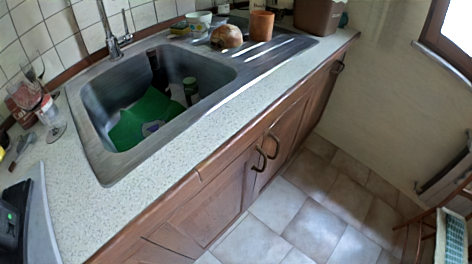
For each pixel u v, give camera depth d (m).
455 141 0.600
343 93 1.100
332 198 1.121
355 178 1.204
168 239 0.428
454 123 0.573
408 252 0.795
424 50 0.530
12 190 0.196
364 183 1.173
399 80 0.762
